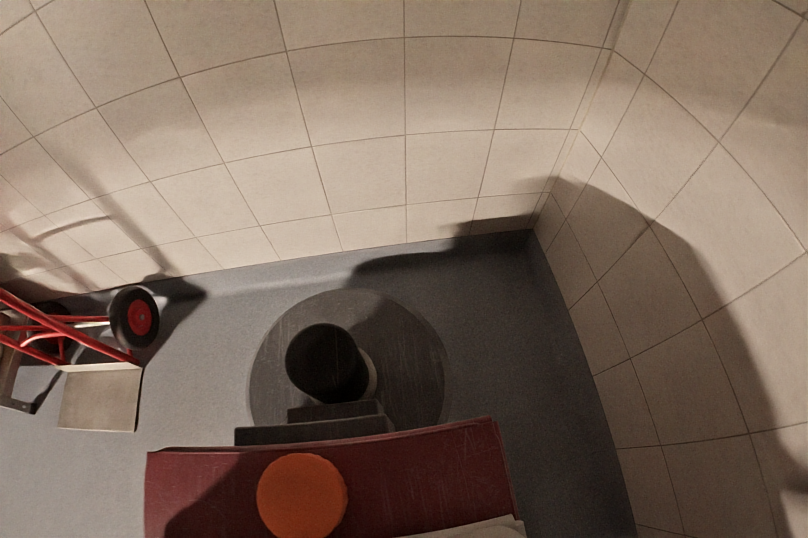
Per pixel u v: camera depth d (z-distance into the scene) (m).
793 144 0.198
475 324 0.861
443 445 0.320
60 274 0.669
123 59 0.317
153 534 0.247
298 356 0.474
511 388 0.767
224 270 0.820
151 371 0.767
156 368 0.773
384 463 0.310
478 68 0.460
